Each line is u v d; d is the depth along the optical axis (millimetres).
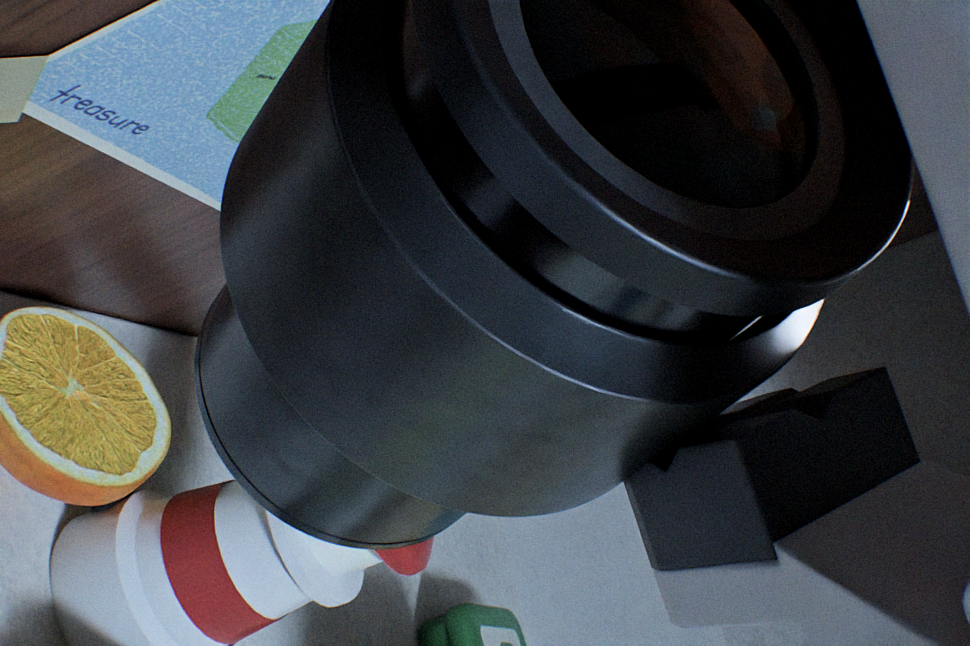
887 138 107
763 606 110
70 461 474
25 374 486
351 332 104
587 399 100
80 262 539
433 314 98
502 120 89
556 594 911
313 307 105
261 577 478
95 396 501
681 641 883
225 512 484
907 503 111
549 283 96
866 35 112
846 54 111
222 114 458
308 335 107
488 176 93
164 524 490
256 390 126
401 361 102
